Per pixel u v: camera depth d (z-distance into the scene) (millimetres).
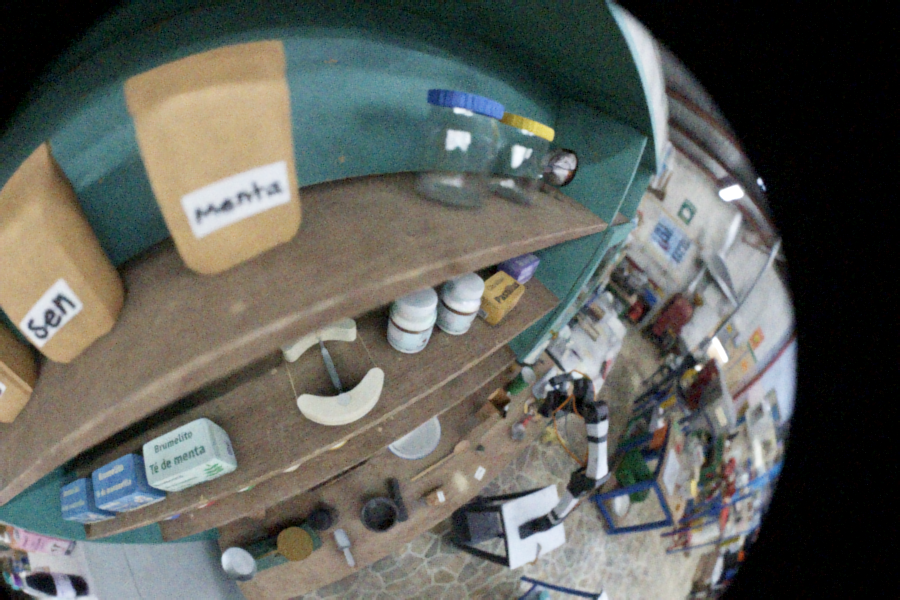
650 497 1191
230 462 292
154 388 101
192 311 129
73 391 91
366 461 889
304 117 180
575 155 243
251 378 395
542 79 179
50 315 71
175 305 133
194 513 468
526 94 214
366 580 1229
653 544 833
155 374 103
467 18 72
